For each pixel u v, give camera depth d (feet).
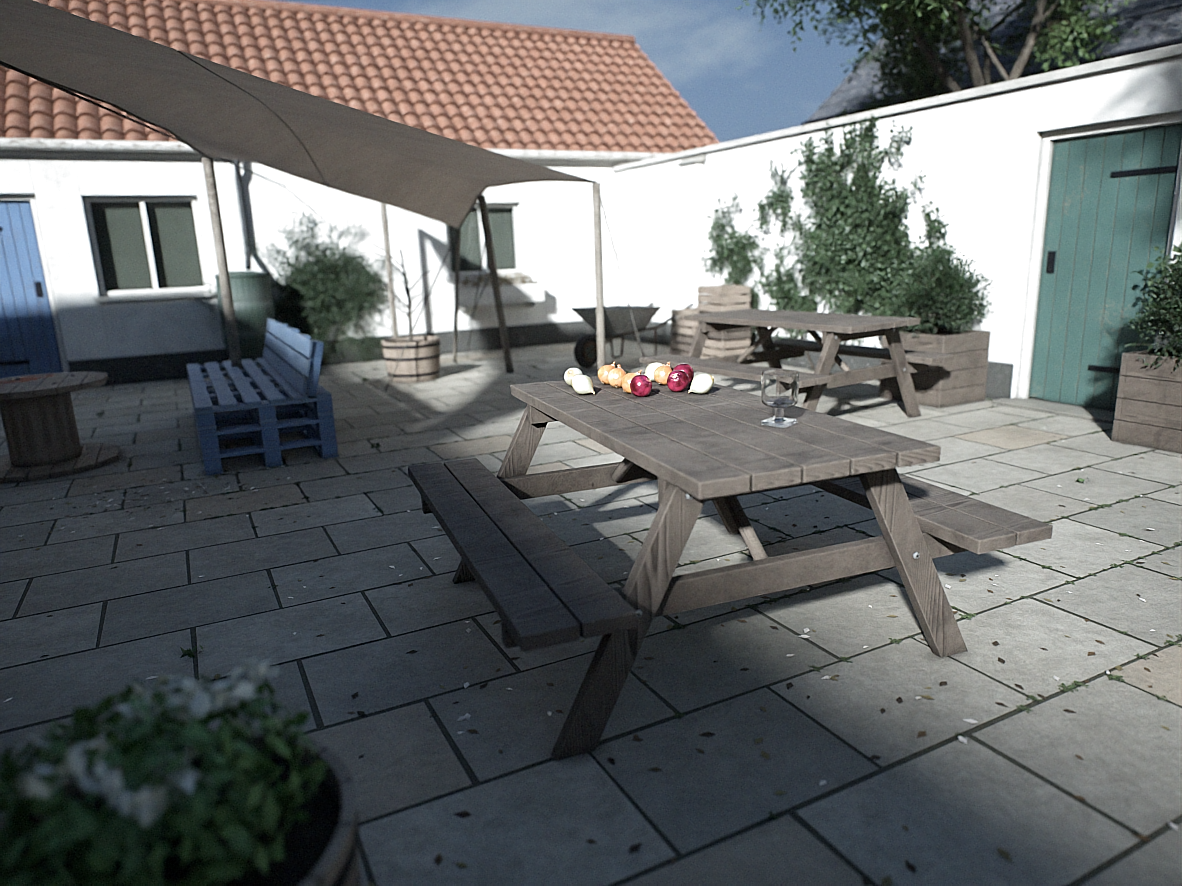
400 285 32.901
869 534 11.691
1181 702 7.271
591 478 10.687
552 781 6.500
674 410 8.750
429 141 17.306
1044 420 18.340
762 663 8.206
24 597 10.531
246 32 34.169
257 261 30.283
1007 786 6.250
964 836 5.747
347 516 13.326
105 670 8.542
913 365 18.959
